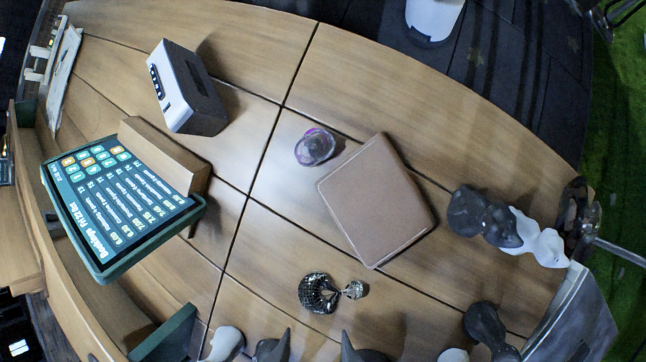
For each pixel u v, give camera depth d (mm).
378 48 270
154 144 318
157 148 314
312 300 299
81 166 261
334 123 289
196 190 318
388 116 273
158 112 358
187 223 280
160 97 244
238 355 345
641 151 611
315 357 311
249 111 315
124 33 389
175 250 362
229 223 330
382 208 263
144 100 368
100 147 312
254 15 307
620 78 657
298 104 298
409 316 276
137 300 407
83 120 442
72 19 501
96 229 204
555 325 234
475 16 1007
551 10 833
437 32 976
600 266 802
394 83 269
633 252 394
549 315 259
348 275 293
